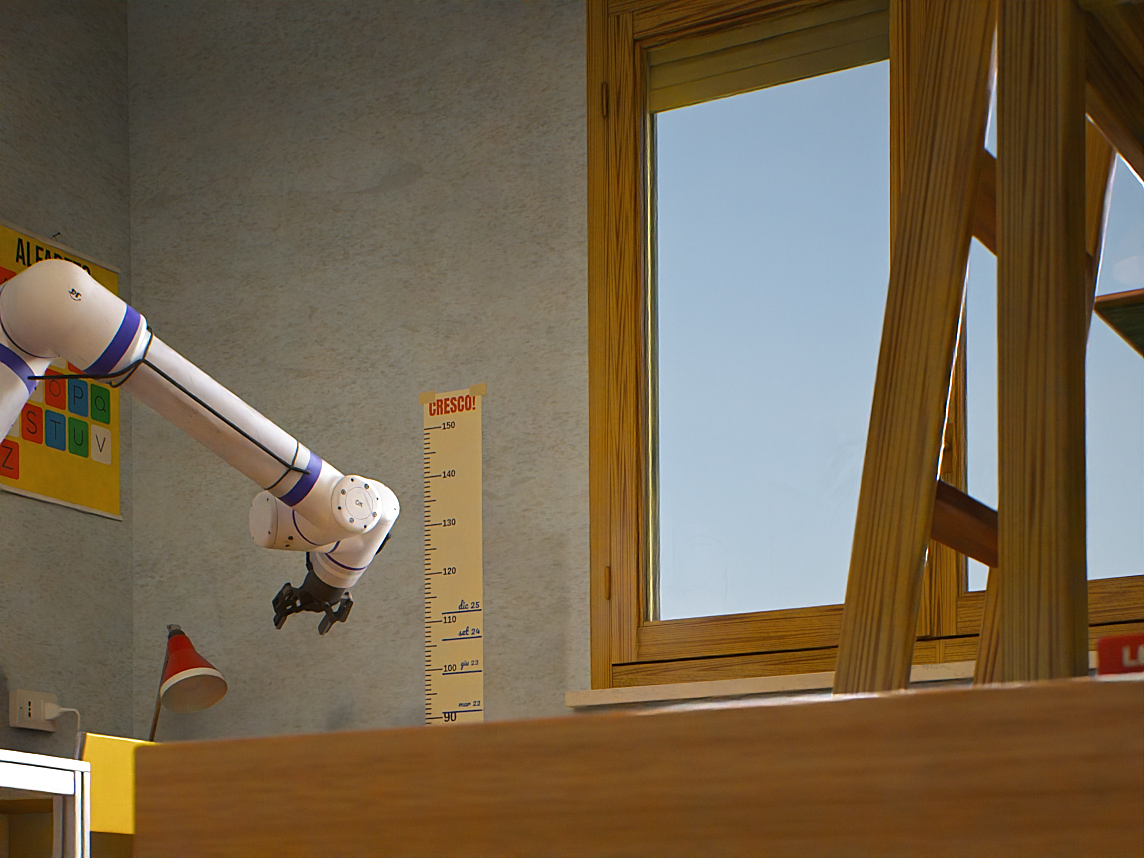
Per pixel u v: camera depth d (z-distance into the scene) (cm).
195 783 97.0
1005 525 161.8
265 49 467.0
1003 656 161.5
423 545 443.0
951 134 173.0
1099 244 202.2
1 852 433.9
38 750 452.7
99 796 363.8
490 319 436.9
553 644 427.0
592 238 426.1
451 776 90.3
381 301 450.2
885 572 174.2
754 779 83.5
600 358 424.3
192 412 348.4
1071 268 161.3
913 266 174.1
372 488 366.0
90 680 467.3
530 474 431.0
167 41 480.3
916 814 80.2
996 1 171.7
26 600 451.1
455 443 439.9
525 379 432.3
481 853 89.5
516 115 435.5
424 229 445.5
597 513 423.4
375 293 451.0
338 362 455.1
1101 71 180.4
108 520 474.1
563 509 427.0
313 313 458.7
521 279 433.6
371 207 452.2
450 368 441.2
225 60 472.3
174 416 348.9
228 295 470.0
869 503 175.1
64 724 459.8
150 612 477.8
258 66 467.8
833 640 397.0
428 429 443.2
